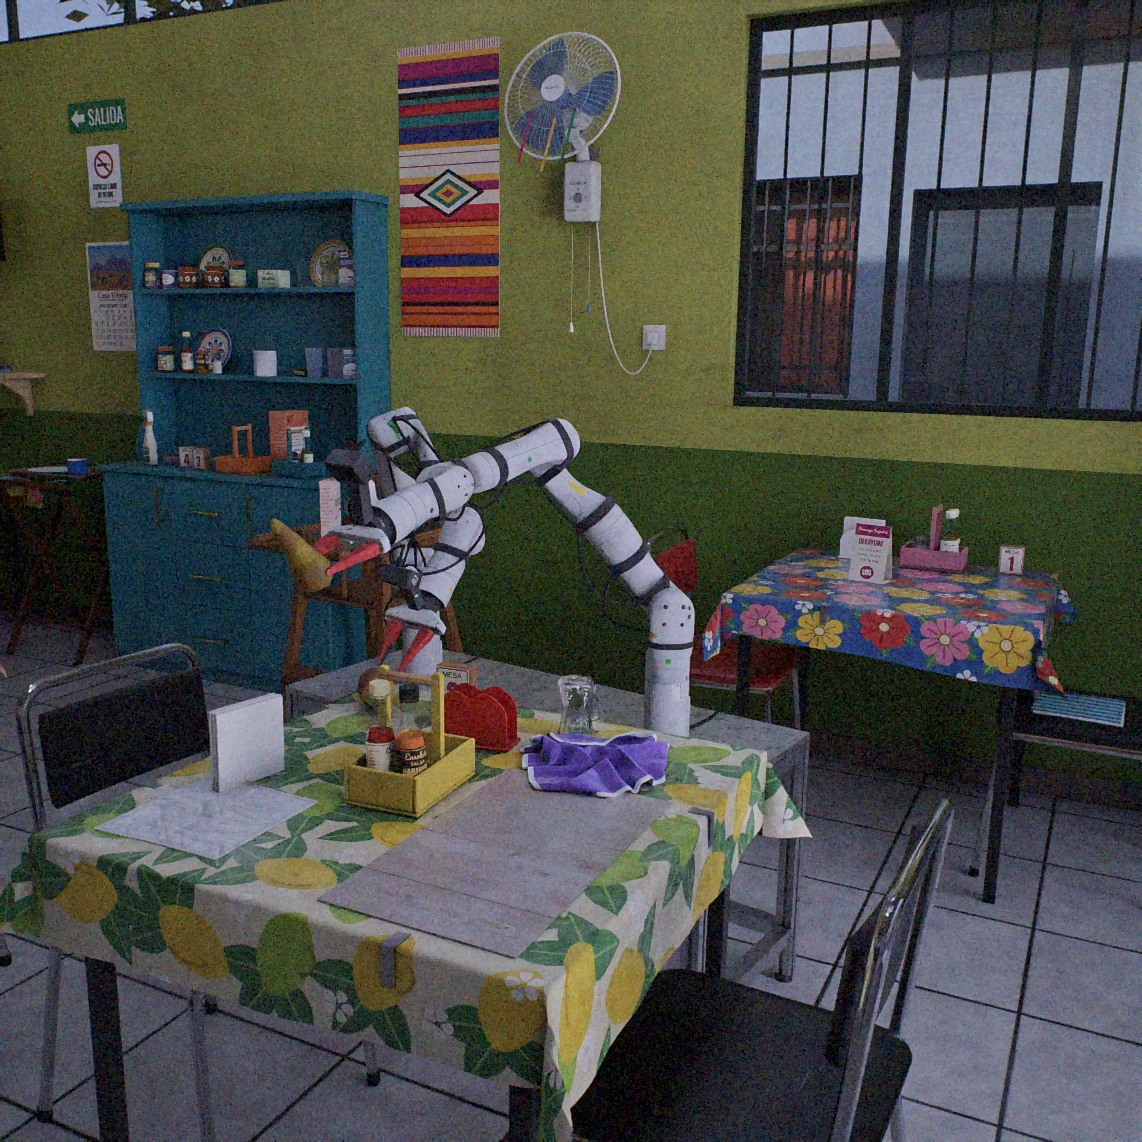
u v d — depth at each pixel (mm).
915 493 3597
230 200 4339
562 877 1407
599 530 2204
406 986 1246
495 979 1191
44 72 4965
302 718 1985
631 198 3847
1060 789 3554
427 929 1279
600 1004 1281
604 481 4089
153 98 4714
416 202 4227
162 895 1403
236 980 1363
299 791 1667
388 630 2108
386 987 1260
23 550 5617
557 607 4276
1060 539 3427
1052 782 3561
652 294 3876
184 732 2132
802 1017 1619
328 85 4313
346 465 1731
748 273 3768
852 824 3341
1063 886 2976
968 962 2604
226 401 4814
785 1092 1455
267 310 4624
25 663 4847
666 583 2279
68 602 5234
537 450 2094
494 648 4441
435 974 1225
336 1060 2221
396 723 1966
